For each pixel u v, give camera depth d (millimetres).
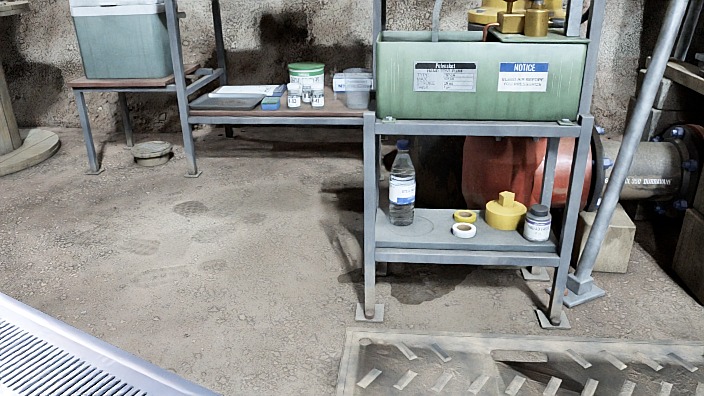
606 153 1507
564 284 1257
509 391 1092
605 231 1345
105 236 1769
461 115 1142
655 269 1518
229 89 2512
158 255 1649
